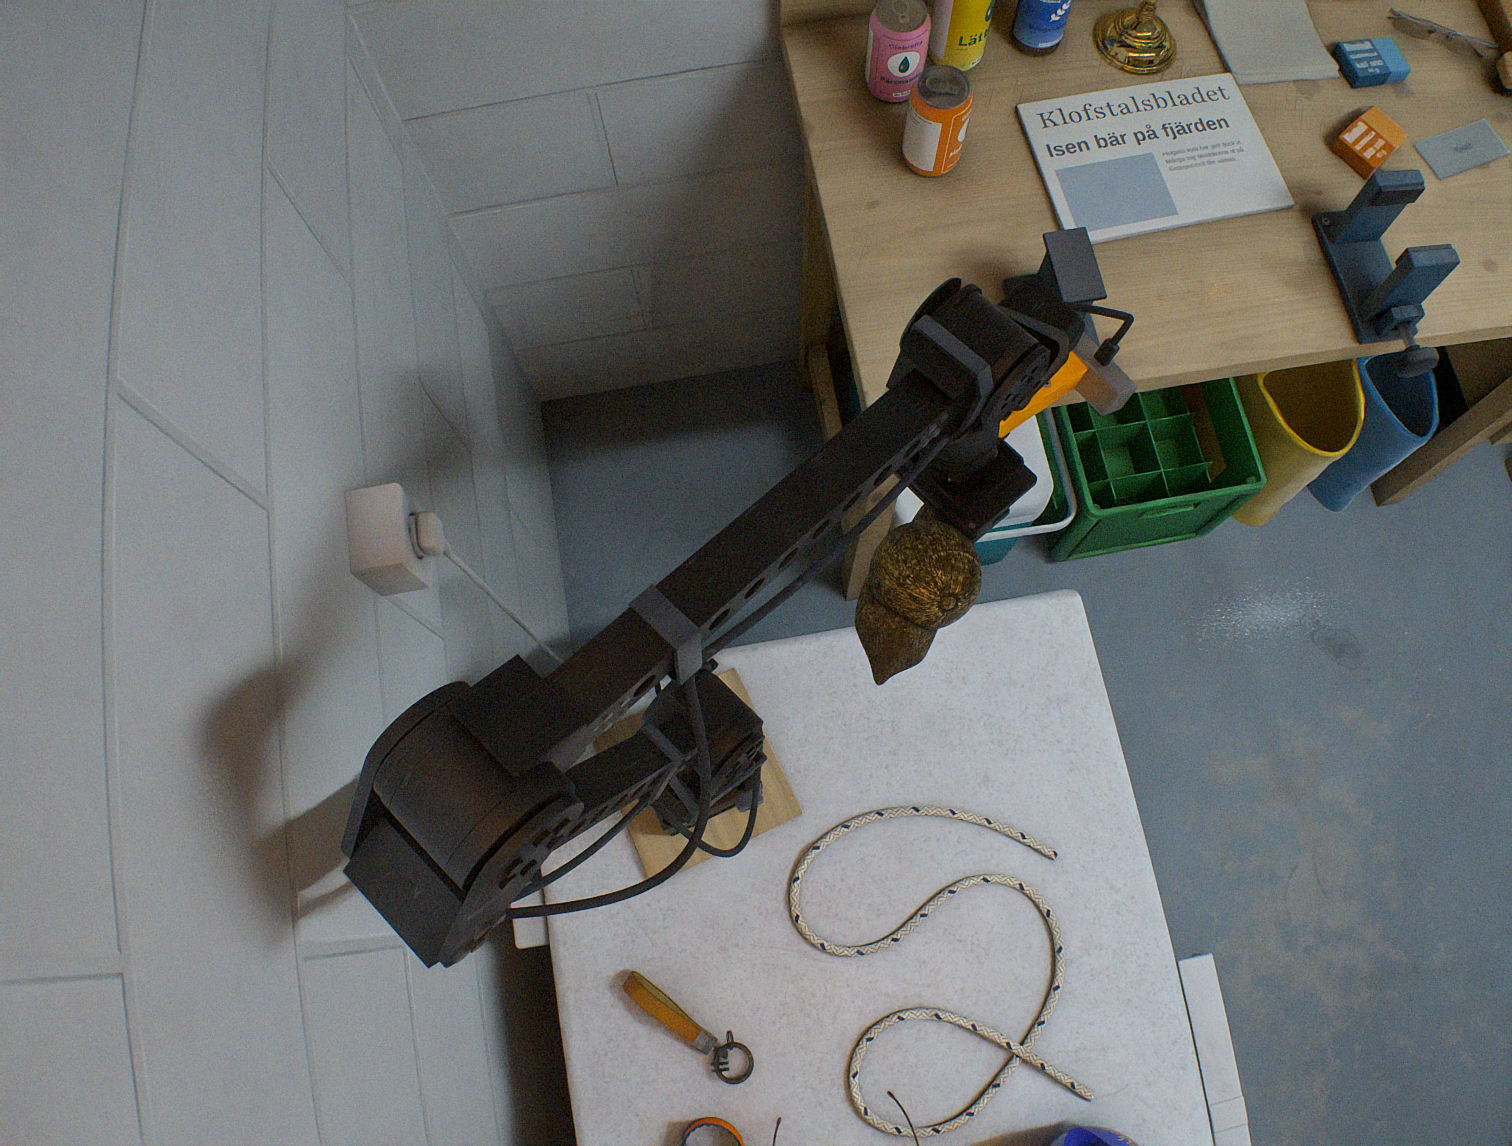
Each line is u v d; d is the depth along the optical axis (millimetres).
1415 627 1925
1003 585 1960
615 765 723
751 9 1235
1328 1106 1696
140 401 579
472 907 484
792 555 590
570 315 1802
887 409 618
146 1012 473
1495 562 1957
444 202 1469
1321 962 1766
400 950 837
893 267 1149
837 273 1149
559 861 1012
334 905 728
